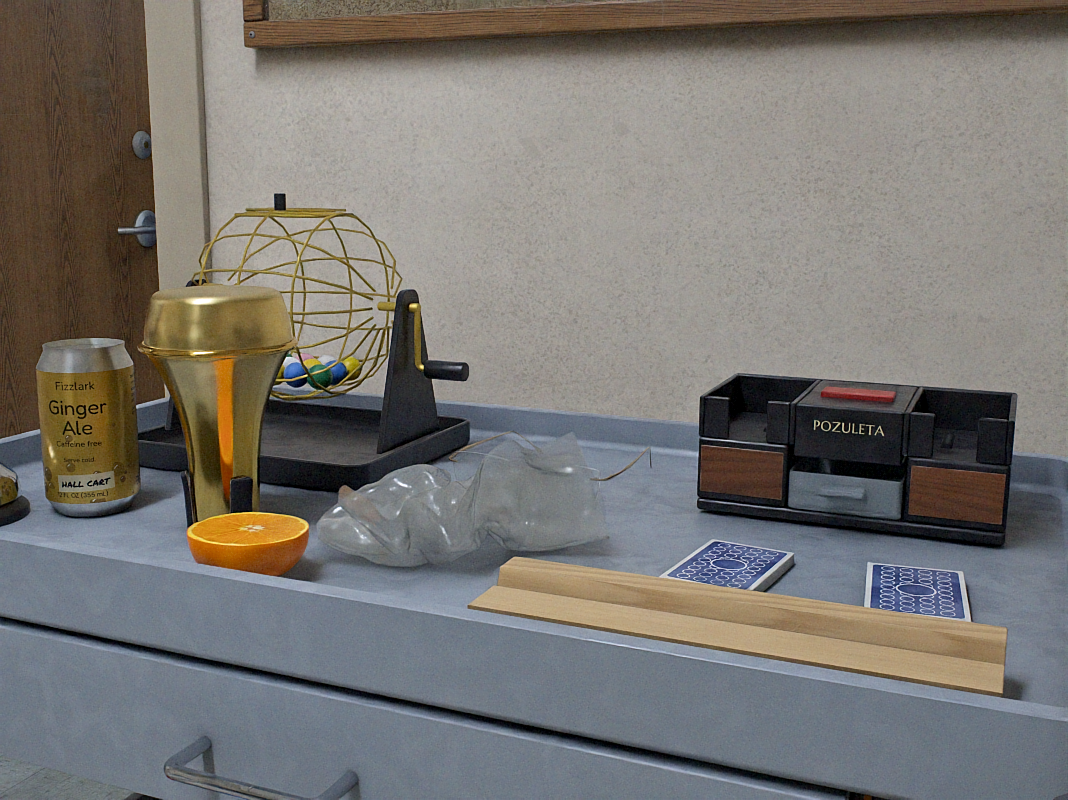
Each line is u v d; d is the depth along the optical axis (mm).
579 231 1095
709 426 831
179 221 1264
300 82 1189
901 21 953
